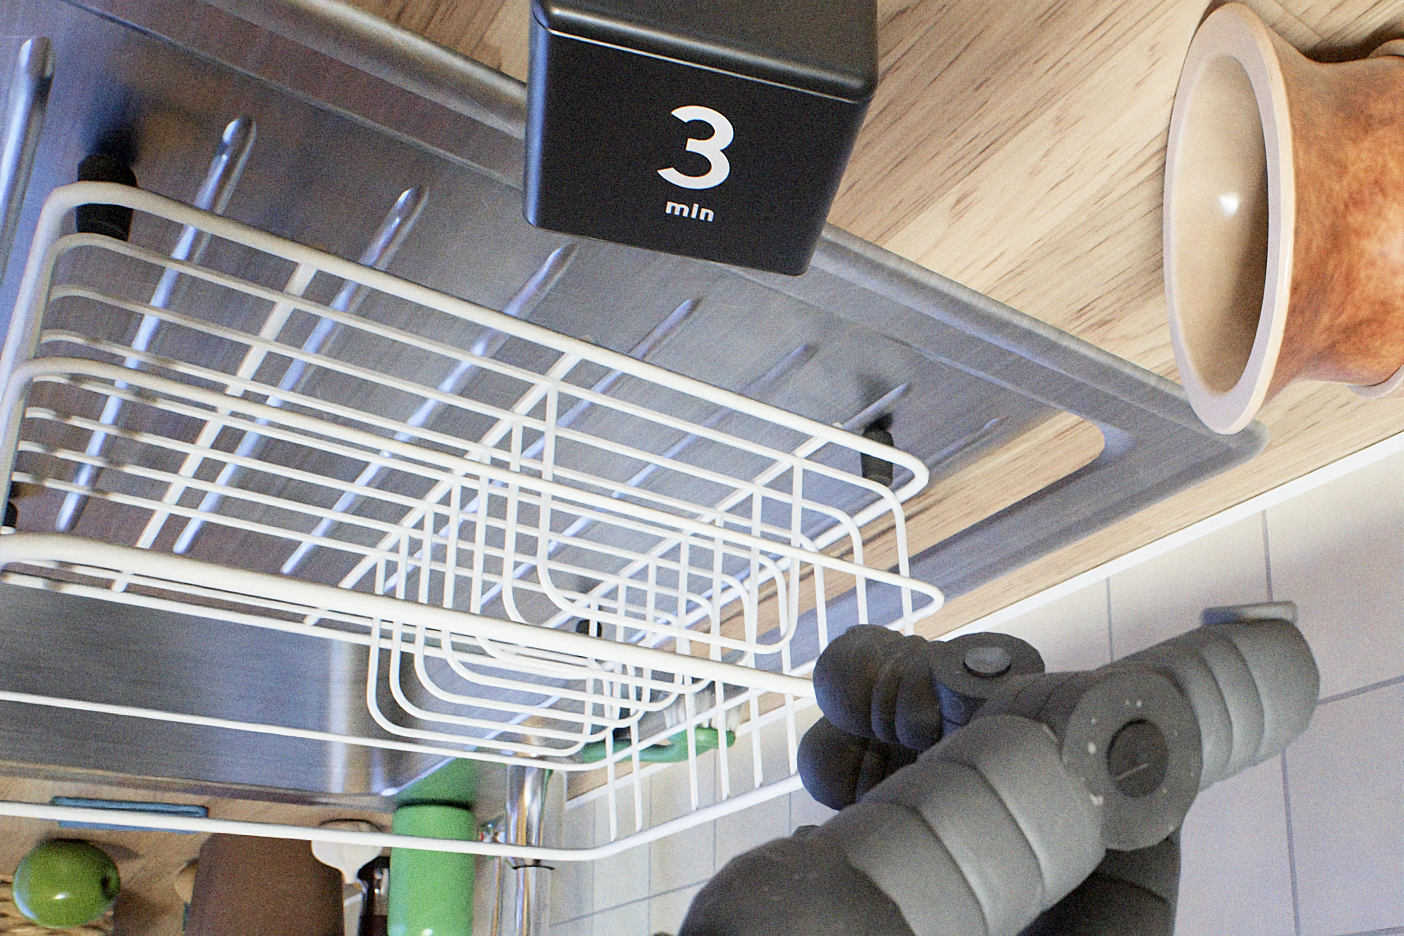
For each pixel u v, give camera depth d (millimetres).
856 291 441
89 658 996
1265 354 316
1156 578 661
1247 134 356
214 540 622
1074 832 102
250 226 372
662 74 260
